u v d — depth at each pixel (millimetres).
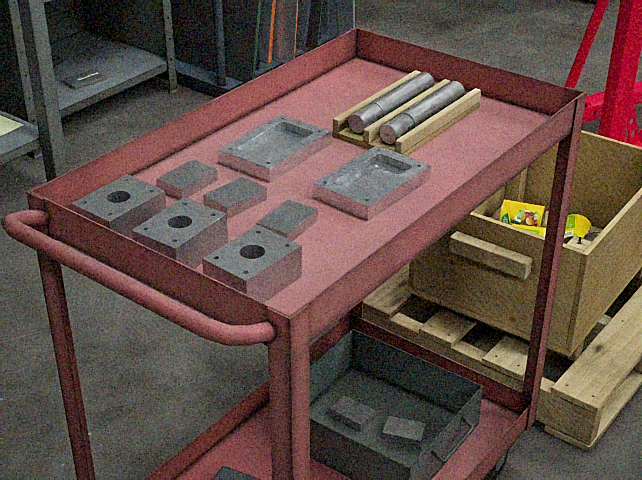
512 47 3996
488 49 3979
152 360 2407
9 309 2572
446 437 1899
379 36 1859
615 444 2179
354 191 1476
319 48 1810
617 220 2130
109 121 3451
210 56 3656
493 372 2232
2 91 3180
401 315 2378
